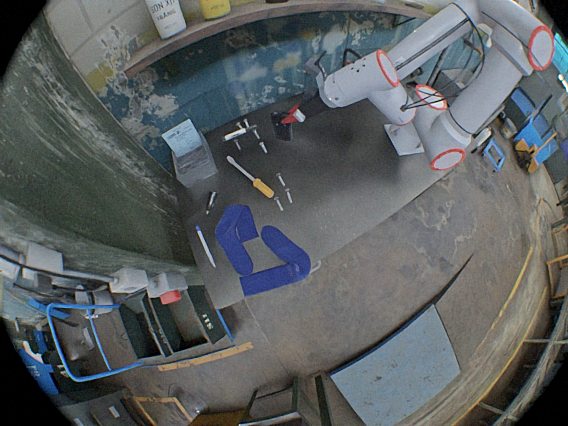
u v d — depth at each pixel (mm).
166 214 762
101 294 1030
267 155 632
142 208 583
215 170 604
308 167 609
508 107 1594
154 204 688
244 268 497
